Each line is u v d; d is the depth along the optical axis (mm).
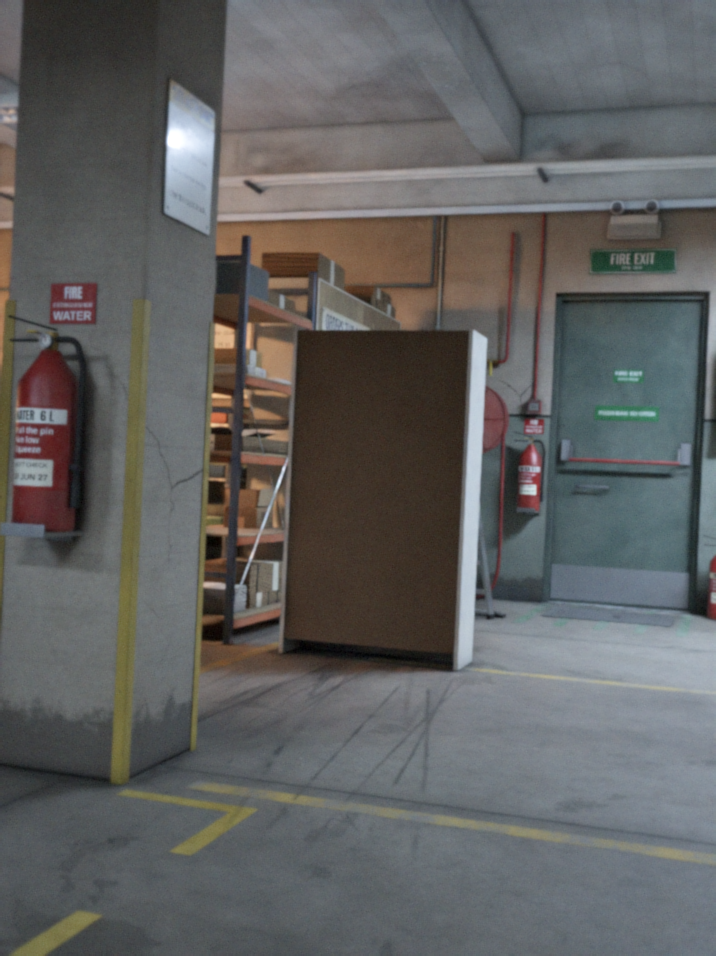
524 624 6291
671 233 7274
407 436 4687
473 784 2898
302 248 8082
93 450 2780
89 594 2779
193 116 2931
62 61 2823
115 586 2756
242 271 5040
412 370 4684
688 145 7248
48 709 2811
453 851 2364
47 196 2832
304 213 8038
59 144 2823
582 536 7526
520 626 6194
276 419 5971
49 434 2650
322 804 2656
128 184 2759
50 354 2693
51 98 2832
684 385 7331
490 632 5884
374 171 7682
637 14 5918
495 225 7640
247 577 5444
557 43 6355
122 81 2769
